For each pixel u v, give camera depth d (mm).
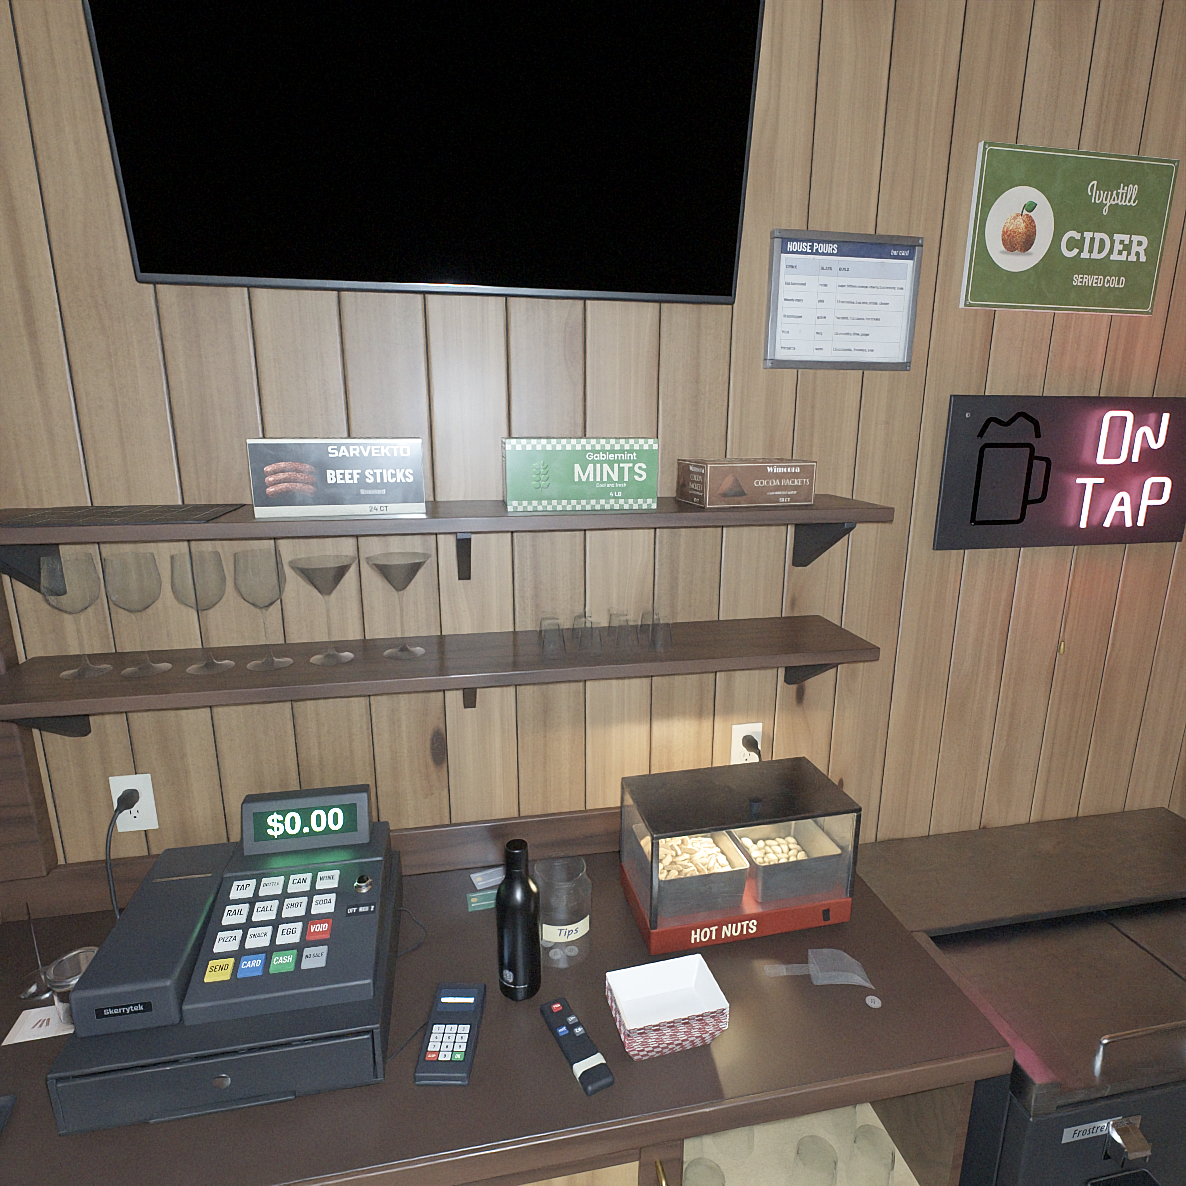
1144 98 1435
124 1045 959
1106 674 1758
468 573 1327
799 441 1458
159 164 1032
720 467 1226
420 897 1418
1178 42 1423
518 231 1156
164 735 1342
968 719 1706
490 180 1121
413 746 1445
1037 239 1447
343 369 1260
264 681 1147
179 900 1131
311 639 1355
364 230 1114
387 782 1452
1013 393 1529
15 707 1056
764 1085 1023
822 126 1324
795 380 1426
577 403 1352
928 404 1496
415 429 1305
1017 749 1757
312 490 1114
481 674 1188
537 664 1232
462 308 1274
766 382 1415
